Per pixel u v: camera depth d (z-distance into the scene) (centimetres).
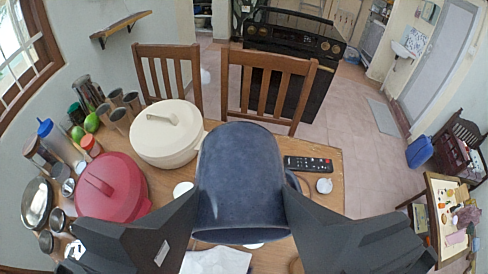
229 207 10.1
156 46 72.7
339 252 5.0
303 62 65.9
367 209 111.7
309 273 7.0
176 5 117.7
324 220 6.8
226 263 32.3
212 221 9.8
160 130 45.1
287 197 10.5
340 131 164.3
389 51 184.3
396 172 132.5
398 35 159.2
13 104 28.2
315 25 118.3
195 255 33.1
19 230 25.3
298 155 56.0
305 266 7.5
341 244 5.0
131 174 38.5
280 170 13.6
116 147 54.6
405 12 128.2
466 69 58.3
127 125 54.9
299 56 118.6
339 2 231.3
